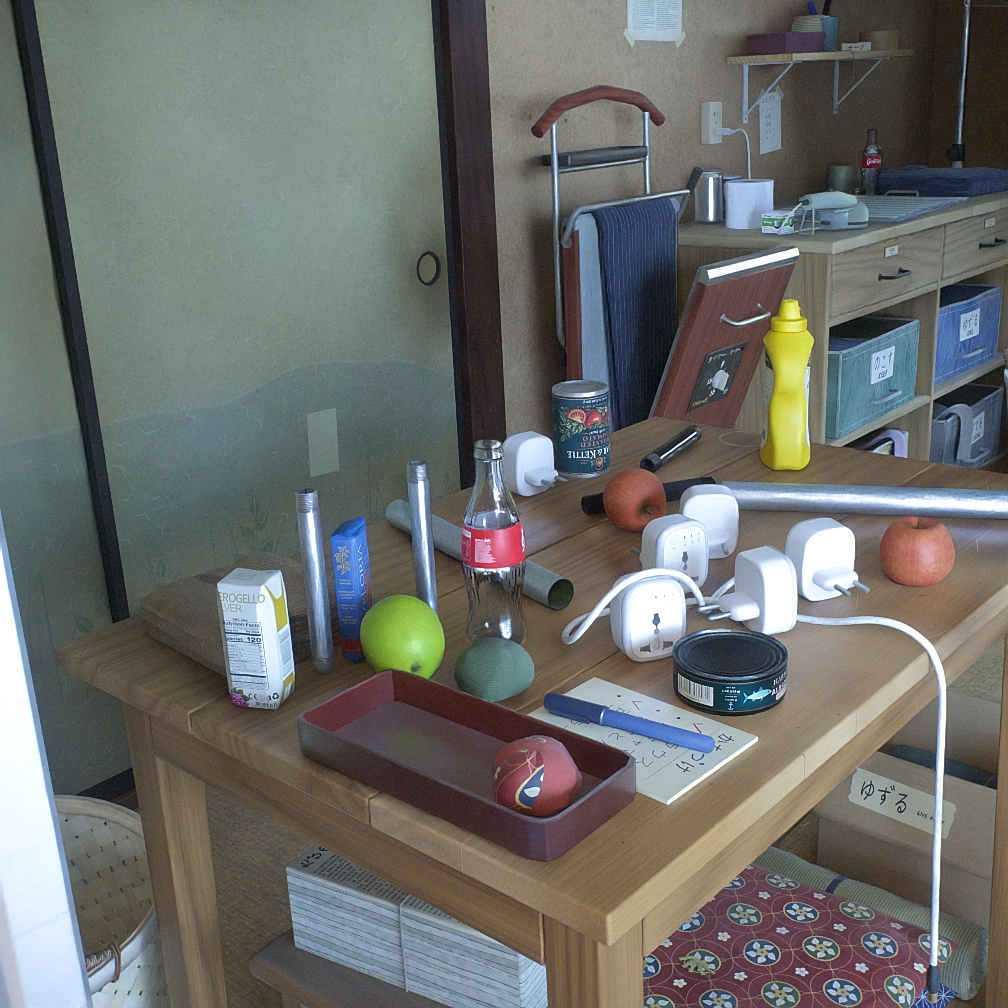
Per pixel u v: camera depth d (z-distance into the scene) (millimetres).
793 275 2631
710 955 1455
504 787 779
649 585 976
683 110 2973
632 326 2595
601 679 972
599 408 1440
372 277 2345
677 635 995
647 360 2666
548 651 1025
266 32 2072
